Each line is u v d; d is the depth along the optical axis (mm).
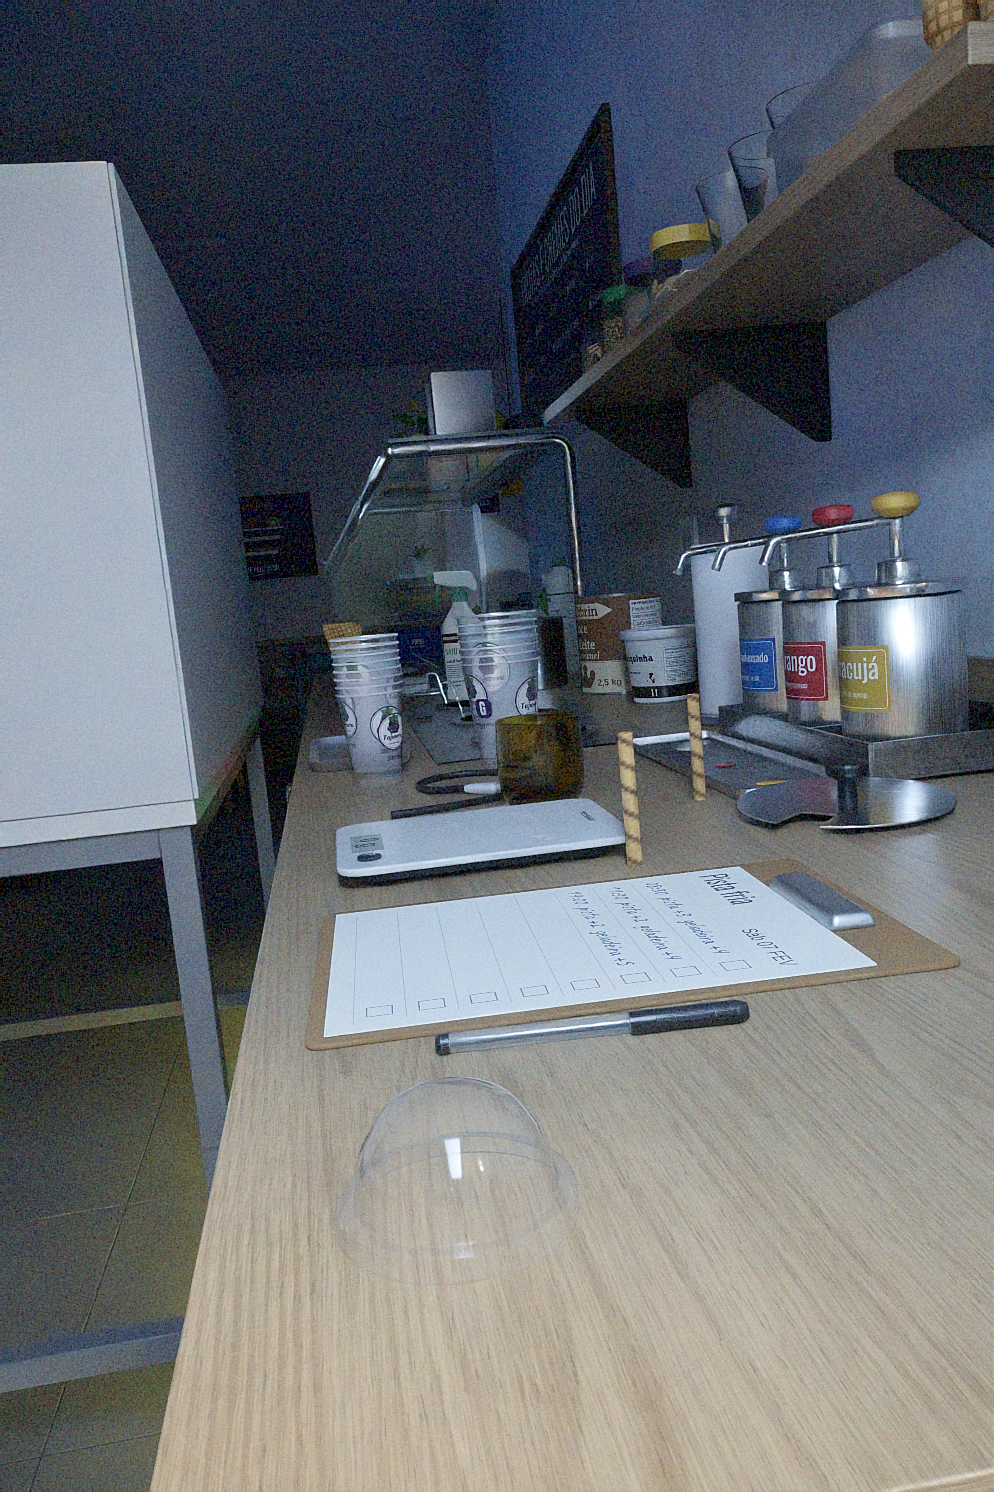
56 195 1240
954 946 584
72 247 1248
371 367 7835
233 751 1886
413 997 572
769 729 1222
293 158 4110
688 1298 321
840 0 1312
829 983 548
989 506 1128
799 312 1362
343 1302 334
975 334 1121
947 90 750
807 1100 432
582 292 2568
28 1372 1419
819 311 1368
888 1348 294
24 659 1296
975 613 1173
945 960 557
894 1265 328
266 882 2689
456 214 4870
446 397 2294
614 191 2256
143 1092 2727
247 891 4610
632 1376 292
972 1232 340
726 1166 390
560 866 827
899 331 1260
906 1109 418
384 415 7898
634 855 805
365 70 3491
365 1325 323
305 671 6426
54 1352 1426
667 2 1864
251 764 2649
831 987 544
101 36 3155
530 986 572
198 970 1385
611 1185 384
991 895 663
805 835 851
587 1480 260
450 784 1233
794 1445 265
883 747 999
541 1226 364
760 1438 268
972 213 864
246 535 7862
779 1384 285
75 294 1255
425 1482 264
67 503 1281
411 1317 324
